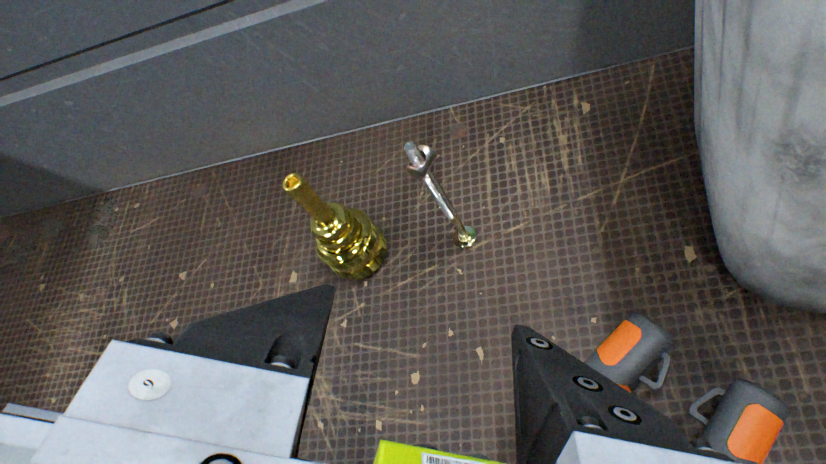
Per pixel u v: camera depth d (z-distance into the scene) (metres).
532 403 0.168
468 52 0.334
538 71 0.345
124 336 0.377
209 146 0.407
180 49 0.335
